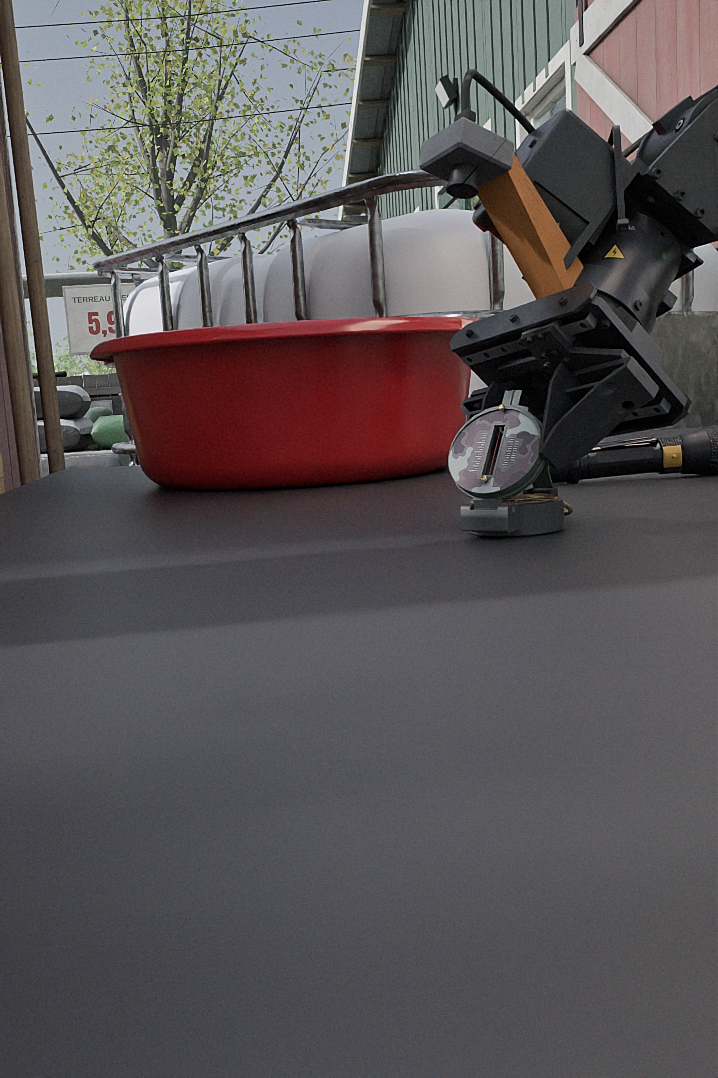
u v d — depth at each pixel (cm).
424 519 64.2
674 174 56.5
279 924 16.0
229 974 14.7
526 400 59.5
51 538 66.1
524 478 53.0
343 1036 13.1
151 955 15.3
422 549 52.3
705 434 79.7
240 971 14.7
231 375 87.2
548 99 460.8
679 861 17.2
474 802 20.2
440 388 93.4
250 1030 13.4
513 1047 12.7
